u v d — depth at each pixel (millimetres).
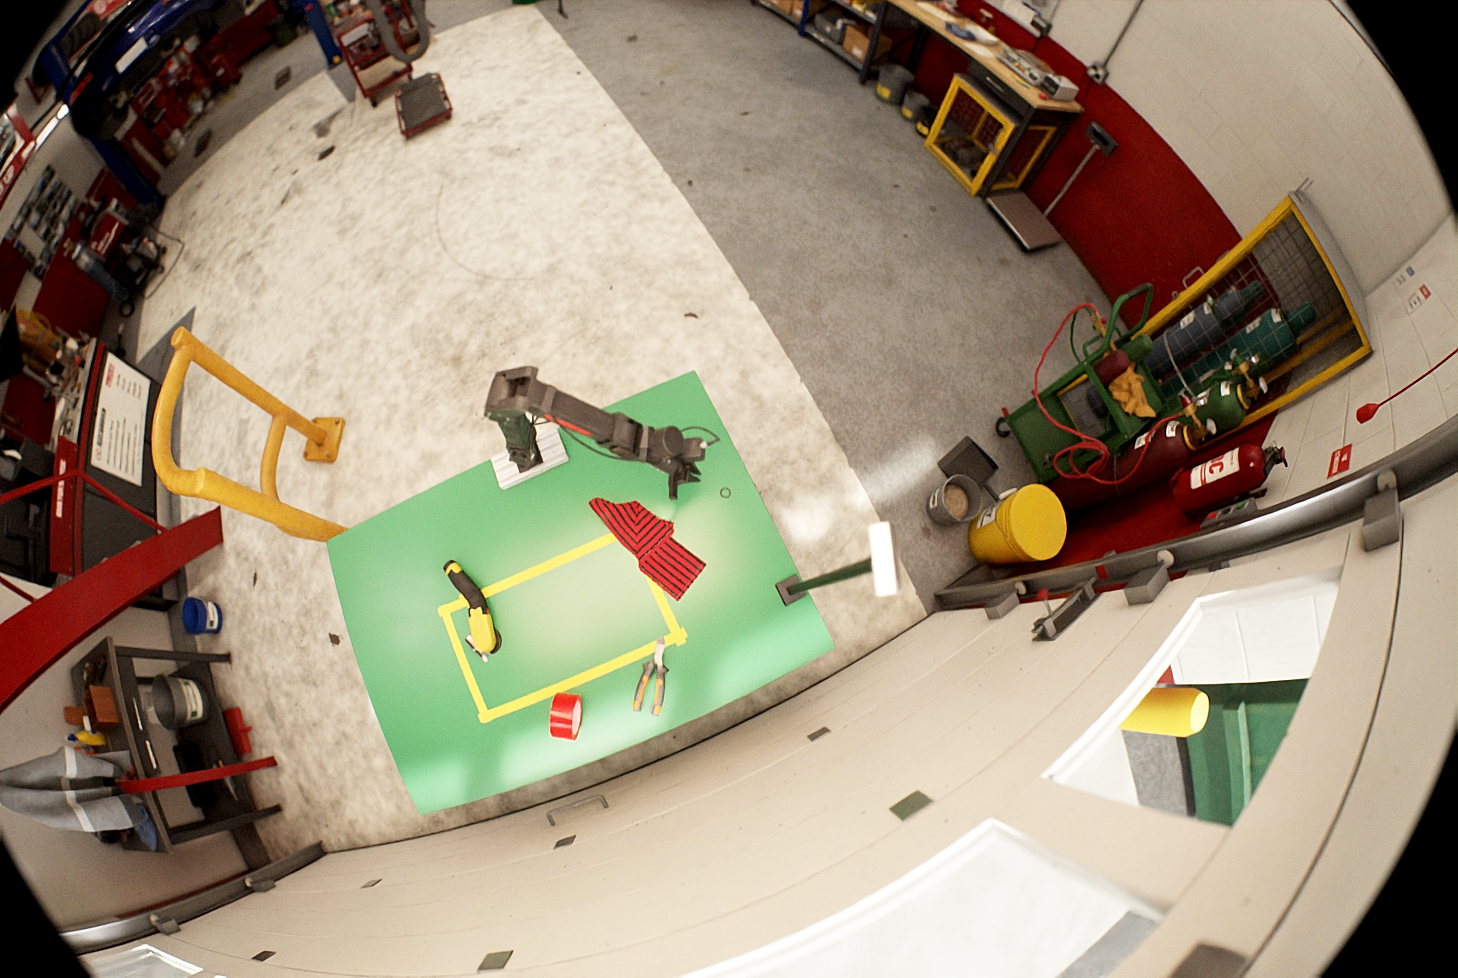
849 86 3000
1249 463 721
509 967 498
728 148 2649
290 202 2543
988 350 2294
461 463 2004
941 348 2276
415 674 1079
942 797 620
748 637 1154
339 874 1081
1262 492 715
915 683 1222
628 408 1313
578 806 1428
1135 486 1426
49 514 810
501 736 1051
